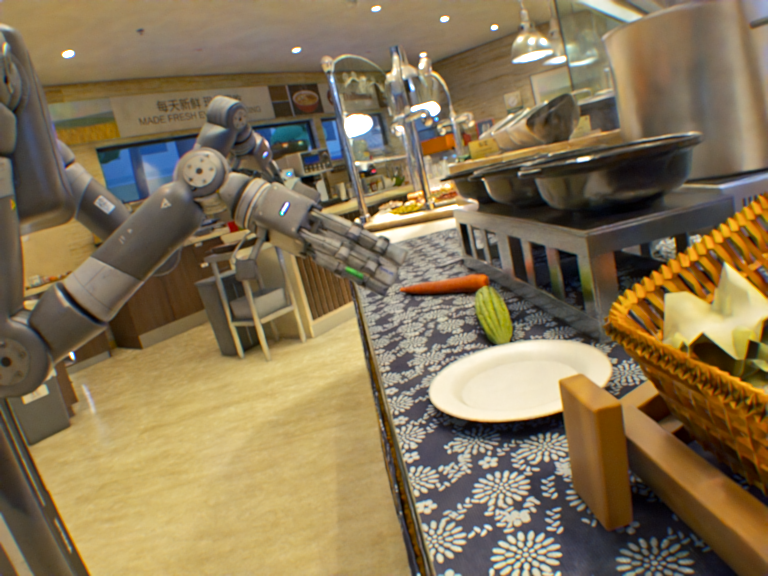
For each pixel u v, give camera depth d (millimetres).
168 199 592
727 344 193
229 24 4829
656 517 265
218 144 1007
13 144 541
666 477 228
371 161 2230
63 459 2733
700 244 257
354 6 5084
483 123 9044
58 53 4212
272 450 2316
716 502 193
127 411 3303
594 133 1230
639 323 503
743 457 196
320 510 1783
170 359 4389
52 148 656
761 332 186
